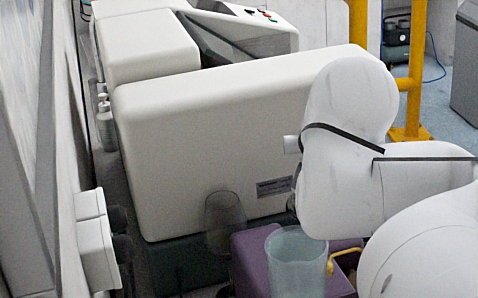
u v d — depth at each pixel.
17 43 0.411
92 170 1.634
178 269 1.098
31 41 0.514
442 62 4.384
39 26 0.631
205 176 1.025
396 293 0.278
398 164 0.449
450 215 0.315
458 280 0.250
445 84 4.033
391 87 0.477
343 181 0.443
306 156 0.475
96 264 0.699
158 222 1.039
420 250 0.287
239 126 1.000
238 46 1.393
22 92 0.389
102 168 1.583
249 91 0.982
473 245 0.277
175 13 1.327
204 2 1.452
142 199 1.012
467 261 0.262
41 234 0.269
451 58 4.294
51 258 0.297
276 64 1.062
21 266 0.264
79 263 0.663
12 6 0.419
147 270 1.200
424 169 0.447
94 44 1.840
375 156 0.455
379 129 0.472
